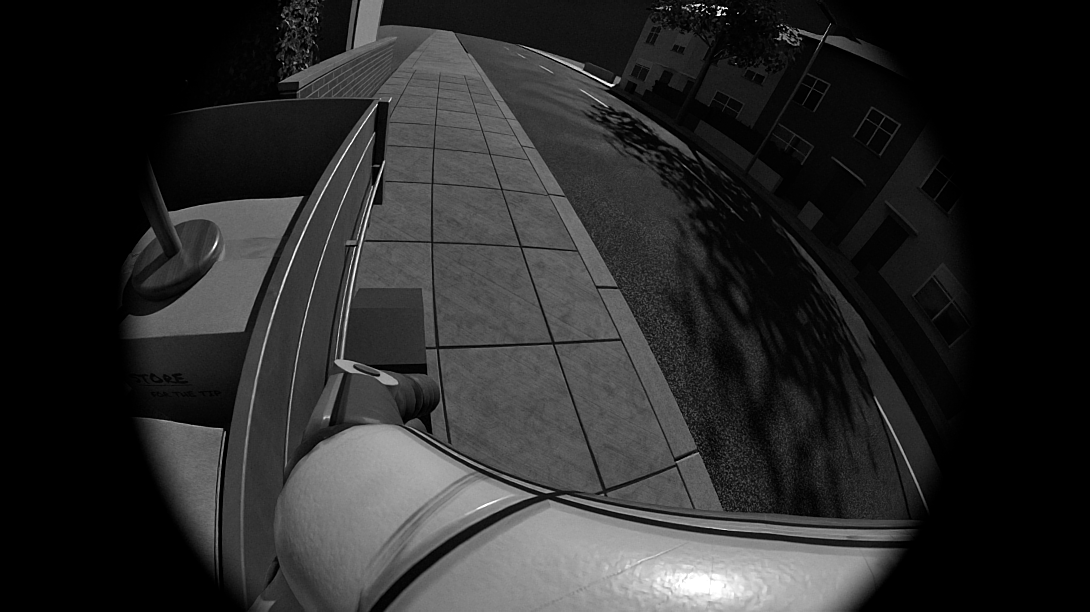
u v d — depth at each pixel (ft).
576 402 3.761
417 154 6.709
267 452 0.606
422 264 4.435
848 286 15.208
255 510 0.462
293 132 2.122
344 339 1.371
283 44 2.734
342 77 5.384
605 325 4.803
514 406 3.474
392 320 2.017
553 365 4.019
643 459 3.481
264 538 0.456
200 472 0.423
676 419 4.024
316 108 2.061
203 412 1.011
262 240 1.088
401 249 4.497
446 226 5.188
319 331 1.261
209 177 1.948
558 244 5.828
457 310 4.103
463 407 3.268
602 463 3.311
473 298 4.328
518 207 6.289
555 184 7.598
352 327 1.868
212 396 0.953
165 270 0.707
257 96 3.139
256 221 1.140
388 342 1.901
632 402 4.008
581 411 3.697
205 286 0.827
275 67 2.956
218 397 0.976
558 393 3.767
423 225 5.019
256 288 0.938
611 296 5.309
